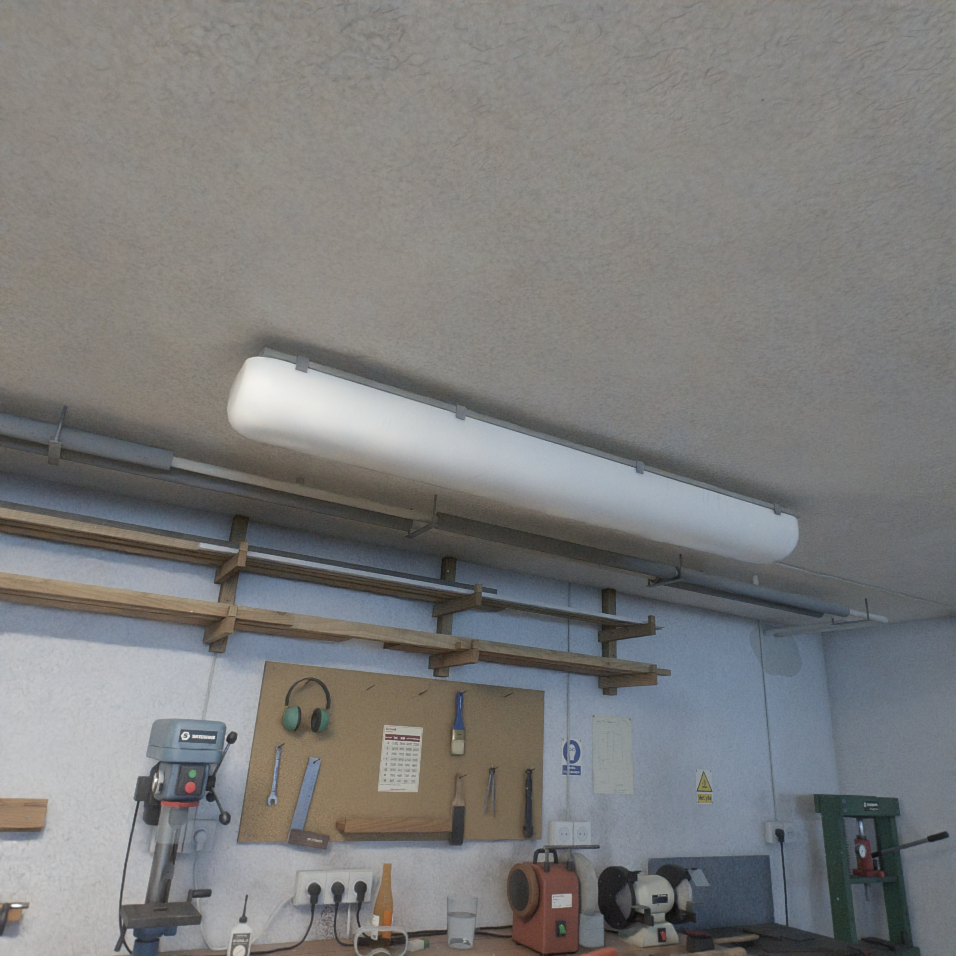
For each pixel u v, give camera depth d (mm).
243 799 2198
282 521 2450
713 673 3367
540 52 761
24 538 2098
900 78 767
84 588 1869
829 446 1648
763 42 737
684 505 1754
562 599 3038
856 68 759
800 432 1587
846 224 976
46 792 1955
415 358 1374
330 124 865
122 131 892
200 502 2299
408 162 914
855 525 2166
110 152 925
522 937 2232
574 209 977
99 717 2067
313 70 796
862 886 3385
